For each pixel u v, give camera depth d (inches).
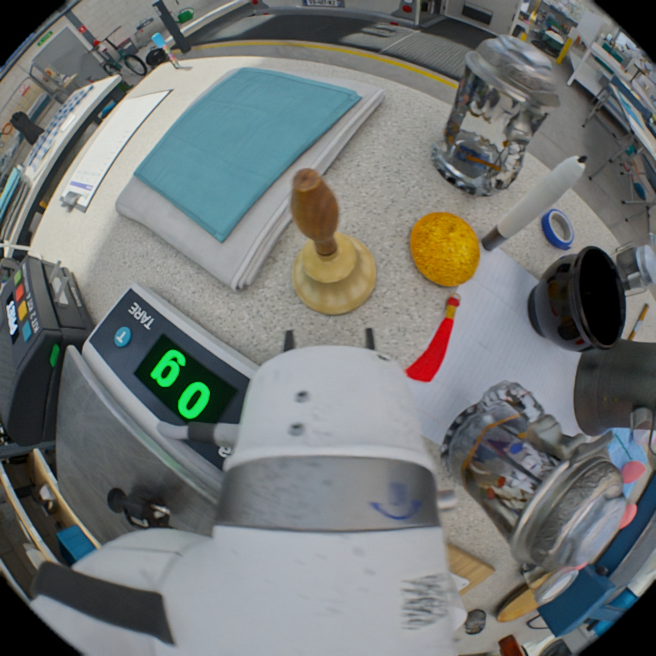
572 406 8.59
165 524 5.48
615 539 5.78
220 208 9.80
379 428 3.24
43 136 19.88
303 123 9.84
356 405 3.47
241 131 10.09
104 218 12.25
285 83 10.32
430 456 9.26
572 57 37.17
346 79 10.49
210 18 72.83
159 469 6.35
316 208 4.54
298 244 10.55
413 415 3.80
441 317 9.74
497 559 8.03
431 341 9.60
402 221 10.23
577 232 9.27
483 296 9.62
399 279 10.03
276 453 2.53
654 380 3.91
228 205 9.77
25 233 19.18
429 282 9.90
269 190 10.05
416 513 2.12
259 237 9.86
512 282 9.52
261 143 9.93
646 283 5.02
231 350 9.60
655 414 3.50
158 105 13.16
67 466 6.87
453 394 9.40
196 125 10.45
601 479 2.43
